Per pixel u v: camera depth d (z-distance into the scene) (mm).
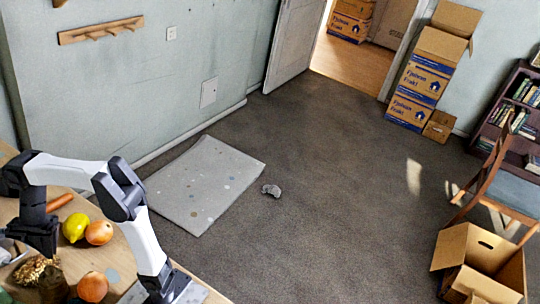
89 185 822
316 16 4106
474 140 3853
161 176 2597
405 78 3719
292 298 2074
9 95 1721
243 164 2844
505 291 2030
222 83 3121
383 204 2878
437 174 3367
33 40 1608
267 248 2312
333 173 3058
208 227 2342
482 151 3701
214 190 2602
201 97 2934
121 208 819
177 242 2209
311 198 2761
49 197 1307
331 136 3505
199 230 2299
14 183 849
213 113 3222
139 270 963
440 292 2251
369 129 3761
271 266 2213
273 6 3467
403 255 2501
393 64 4072
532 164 3558
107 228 1171
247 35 3111
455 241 2310
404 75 3712
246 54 3242
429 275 2411
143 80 2299
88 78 1943
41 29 1616
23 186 869
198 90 2864
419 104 3762
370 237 2570
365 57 5411
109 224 1187
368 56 5471
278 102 3813
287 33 3644
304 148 3256
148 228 918
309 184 2884
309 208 2672
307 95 4072
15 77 1619
